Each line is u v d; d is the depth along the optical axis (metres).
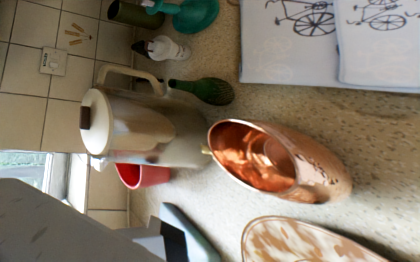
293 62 0.298
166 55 0.426
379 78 0.238
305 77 0.286
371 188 0.243
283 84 0.311
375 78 0.240
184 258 0.085
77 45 0.589
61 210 0.080
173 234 0.092
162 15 0.540
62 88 0.554
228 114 0.365
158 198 0.472
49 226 0.071
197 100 0.418
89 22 0.614
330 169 0.231
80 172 0.566
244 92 0.349
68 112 0.548
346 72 0.256
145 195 0.508
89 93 0.404
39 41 0.556
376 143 0.244
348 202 0.254
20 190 0.092
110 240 0.068
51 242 0.064
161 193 0.467
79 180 0.565
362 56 0.250
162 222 0.099
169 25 0.523
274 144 0.308
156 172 0.430
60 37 0.577
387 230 0.234
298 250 0.273
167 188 0.454
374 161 0.244
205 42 0.425
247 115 0.341
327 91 0.276
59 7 0.592
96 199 0.534
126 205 0.555
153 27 0.552
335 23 0.273
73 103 0.557
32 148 0.506
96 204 0.532
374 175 0.243
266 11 0.337
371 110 0.249
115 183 0.556
